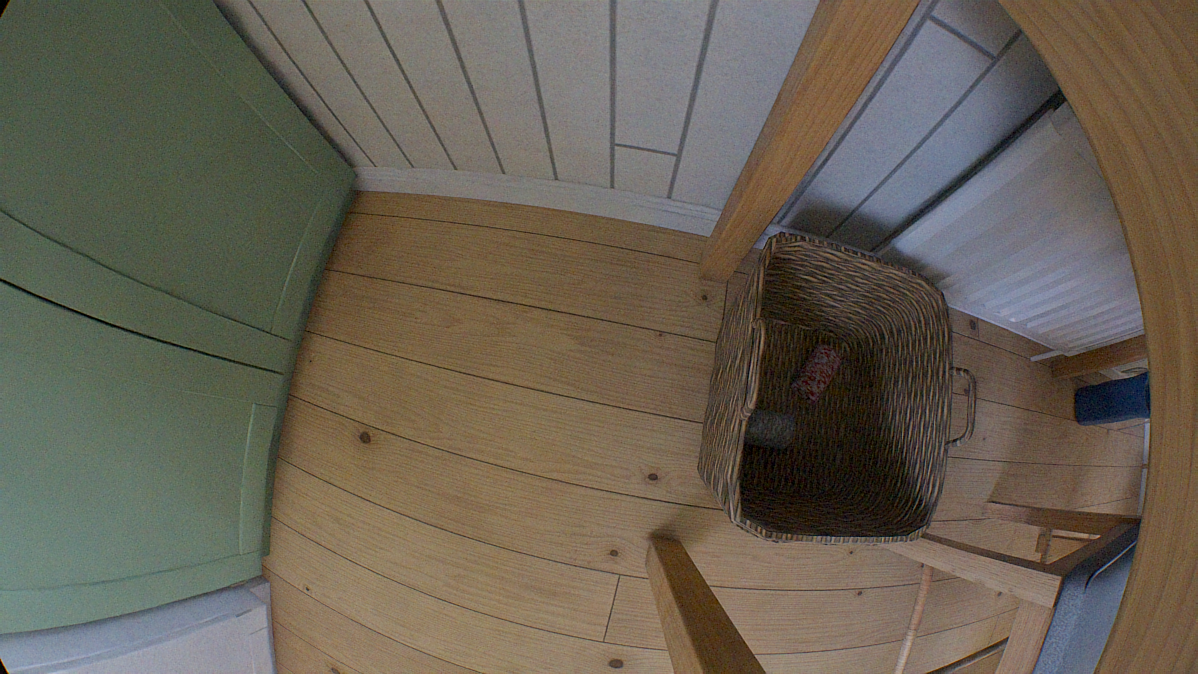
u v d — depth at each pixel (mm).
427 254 687
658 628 539
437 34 343
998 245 339
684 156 509
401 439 612
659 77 379
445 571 562
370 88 433
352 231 704
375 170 653
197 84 239
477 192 684
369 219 709
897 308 487
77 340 150
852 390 603
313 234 570
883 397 514
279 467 595
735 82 359
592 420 620
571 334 650
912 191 420
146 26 115
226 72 273
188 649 235
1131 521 161
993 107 234
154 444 276
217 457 401
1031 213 256
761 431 557
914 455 414
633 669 520
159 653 172
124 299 220
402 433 615
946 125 294
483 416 622
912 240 418
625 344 646
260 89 346
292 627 513
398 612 539
